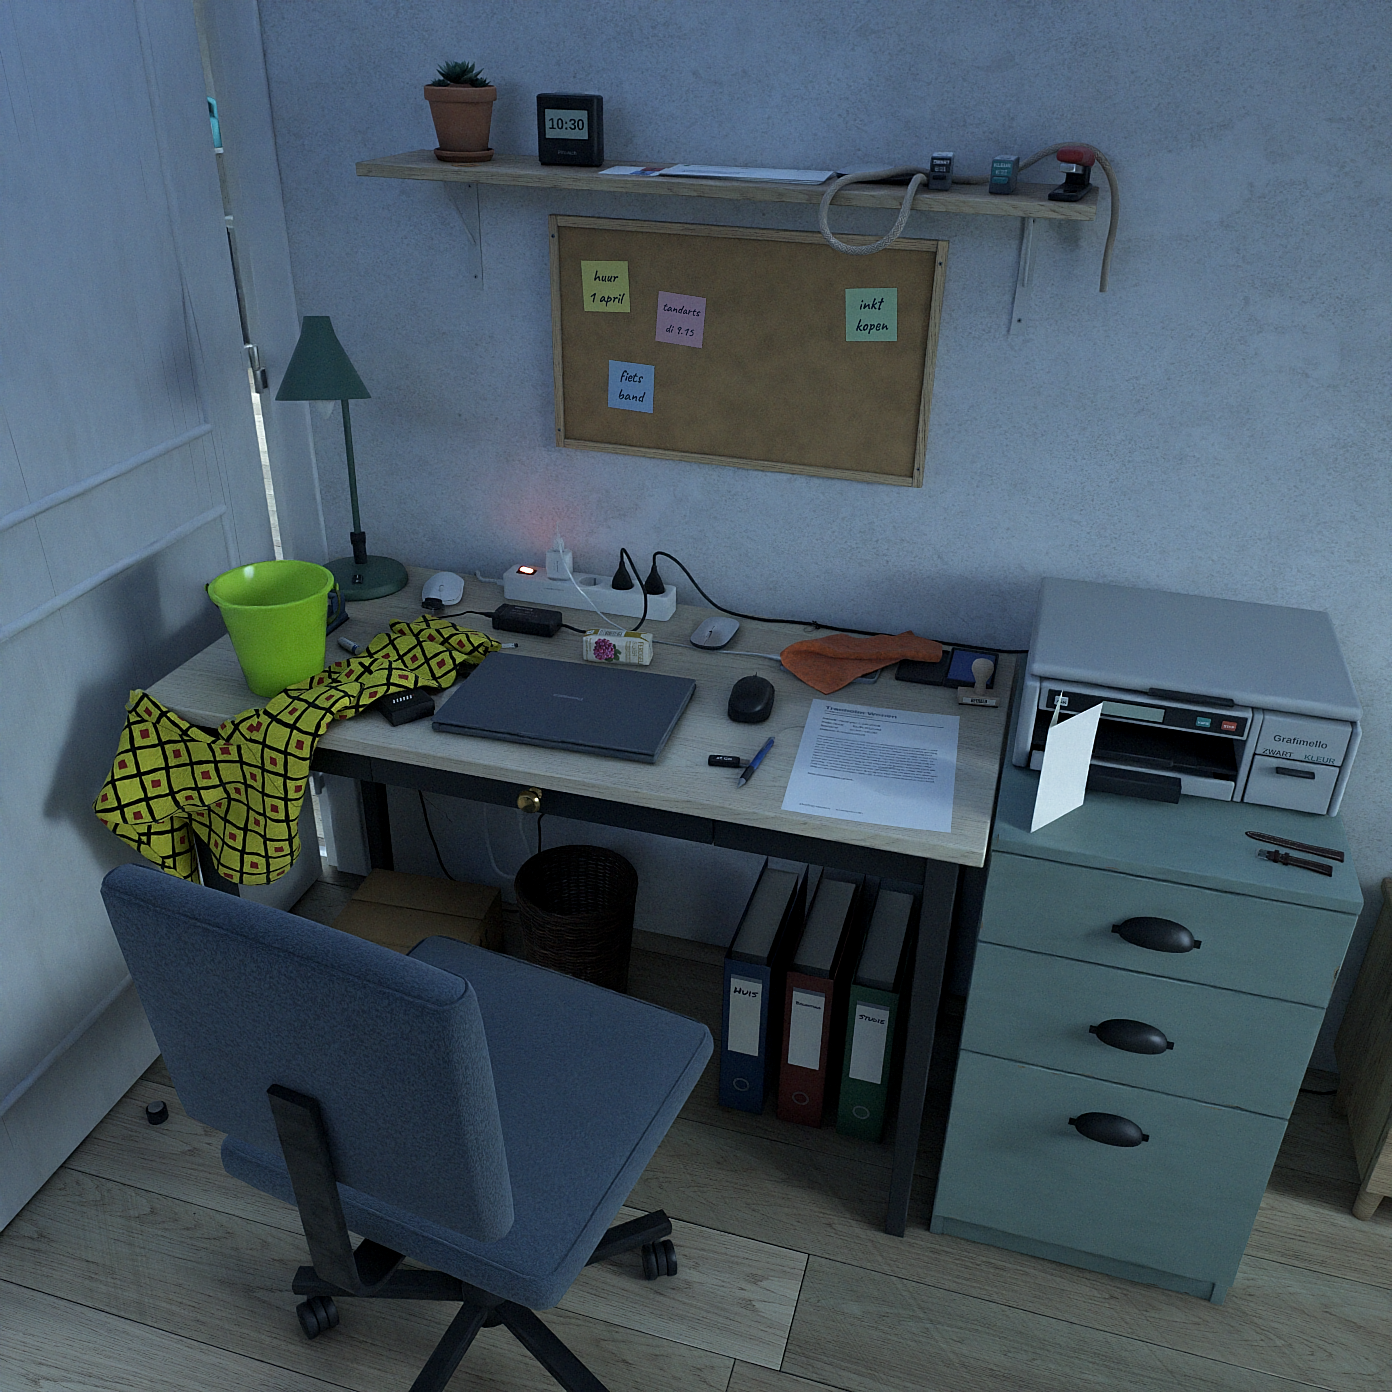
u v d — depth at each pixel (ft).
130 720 5.923
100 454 6.064
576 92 5.733
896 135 5.721
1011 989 5.418
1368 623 6.118
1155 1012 5.264
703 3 5.697
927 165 5.742
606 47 5.898
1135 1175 5.695
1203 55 5.255
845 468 6.464
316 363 5.875
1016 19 5.384
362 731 5.722
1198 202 5.505
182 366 6.549
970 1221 6.117
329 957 3.535
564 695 5.909
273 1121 4.125
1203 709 5.181
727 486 6.730
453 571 7.465
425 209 6.502
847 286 6.049
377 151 6.433
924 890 5.296
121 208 5.961
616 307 6.414
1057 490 6.247
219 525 7.048
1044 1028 5.464
